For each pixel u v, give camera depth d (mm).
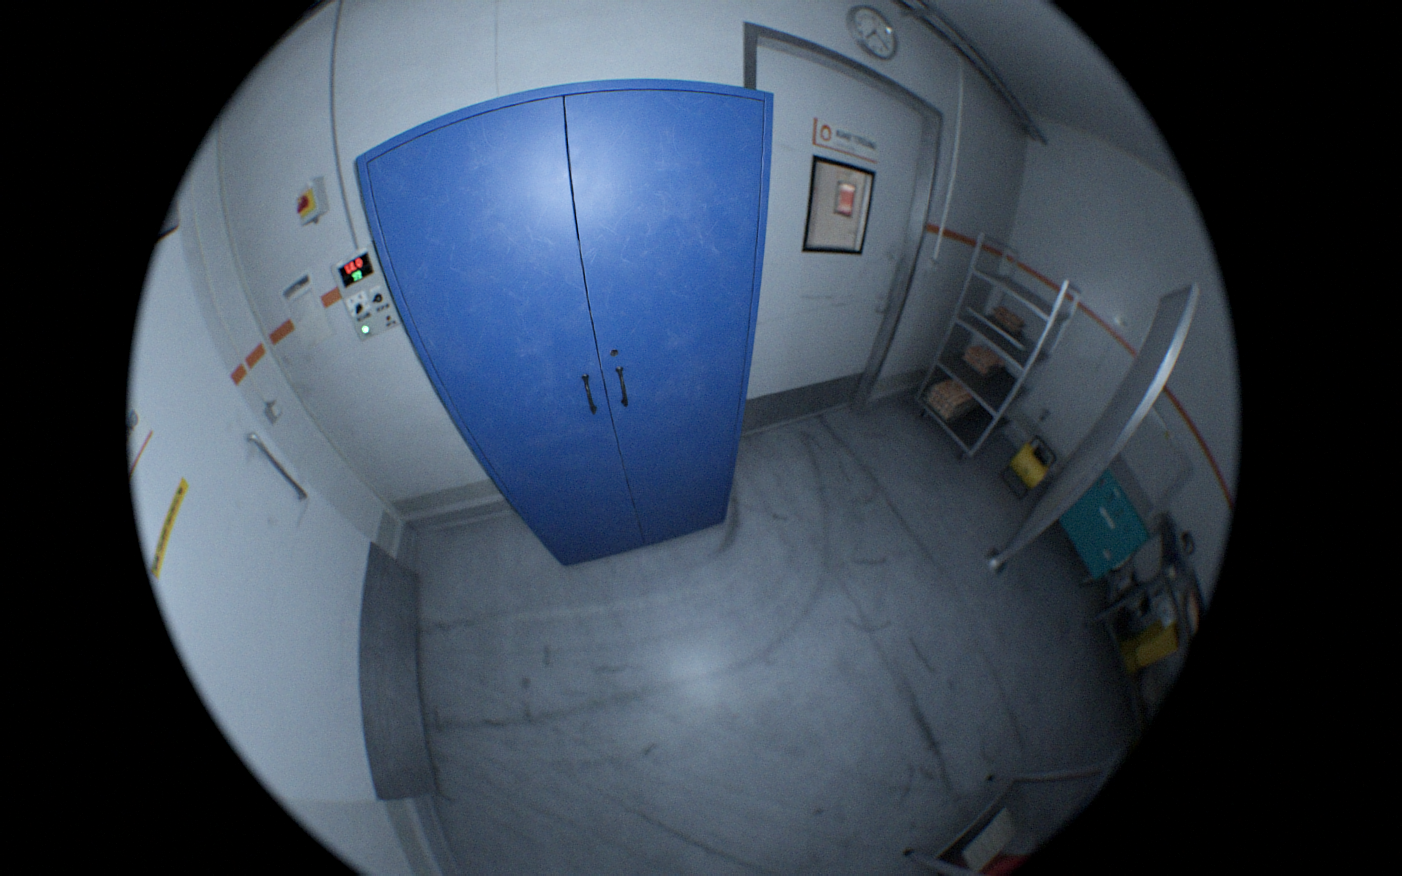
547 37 402
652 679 1099
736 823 558
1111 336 791
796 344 1752
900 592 1297
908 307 1682
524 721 882
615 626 1279
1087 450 922
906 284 1542
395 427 1089
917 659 1011
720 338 869
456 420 741
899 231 1393
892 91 714
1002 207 1264
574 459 994
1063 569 1036
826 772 698
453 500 1500
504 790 581
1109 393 900
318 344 682
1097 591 742
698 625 1289
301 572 501
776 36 525
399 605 1043
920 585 1301
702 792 693
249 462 361
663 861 398
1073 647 592
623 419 951
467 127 325
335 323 690
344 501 968
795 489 1833
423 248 446
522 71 467
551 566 1487
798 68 699
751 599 1373
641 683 1084
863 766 676
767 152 543
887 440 2095
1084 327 1043
